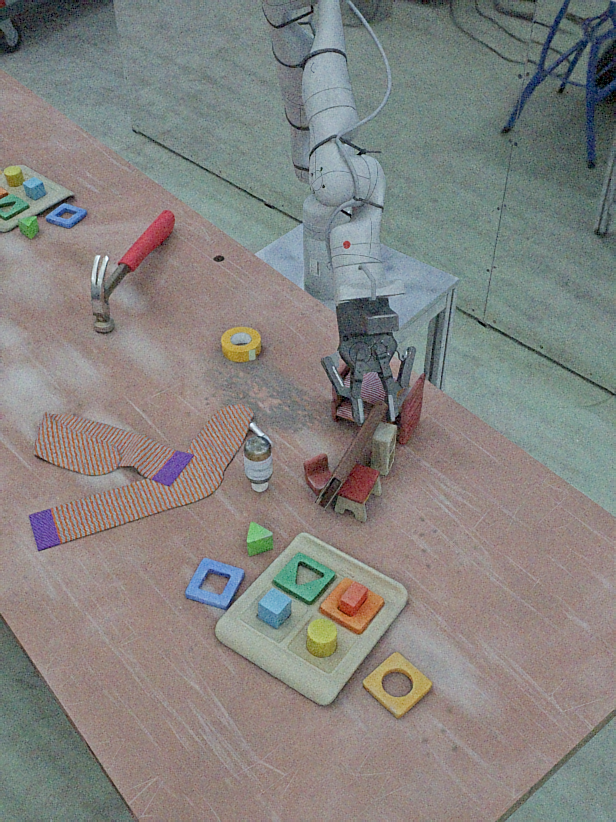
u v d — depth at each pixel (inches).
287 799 38.44
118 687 42.23
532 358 110.09
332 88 48.90
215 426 54.42
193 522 49.26
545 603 45.37
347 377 53.06
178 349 59.82
